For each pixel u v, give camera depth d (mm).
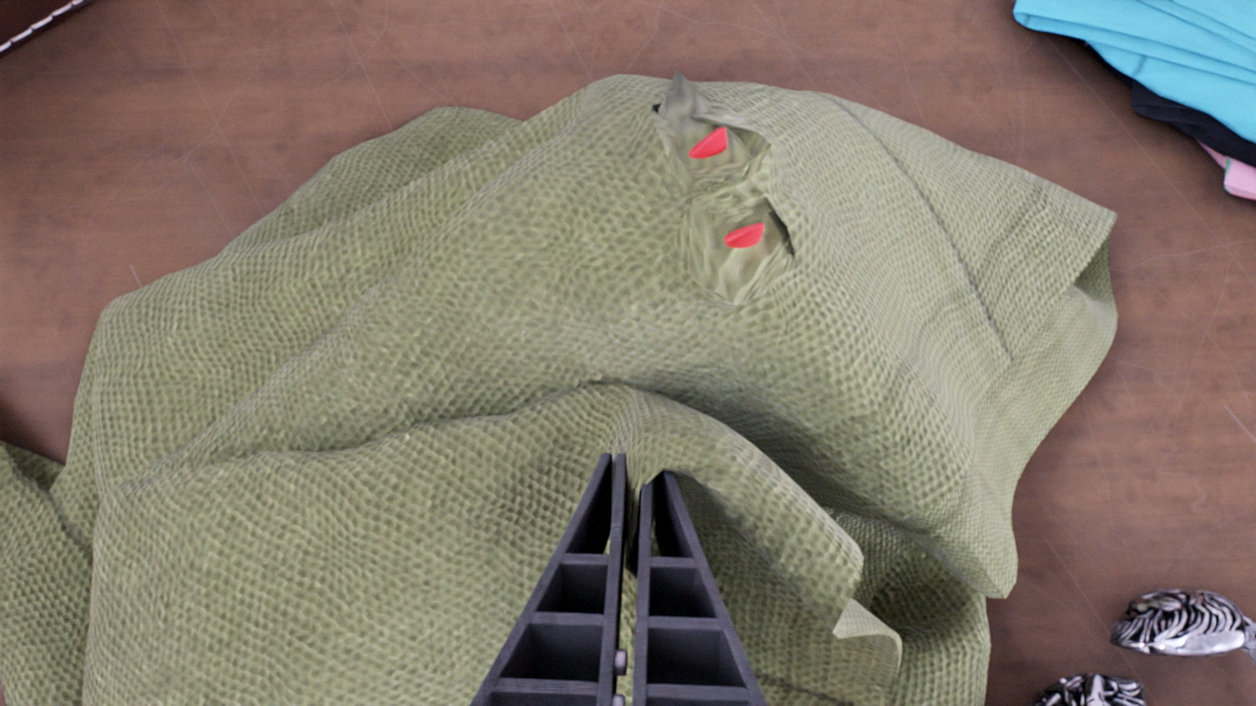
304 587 176
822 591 156
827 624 156
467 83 278
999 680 242
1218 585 253
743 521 161
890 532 226
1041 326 236
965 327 216
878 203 202
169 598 181
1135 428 264
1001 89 291
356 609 176
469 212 175
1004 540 202
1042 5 286
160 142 266
